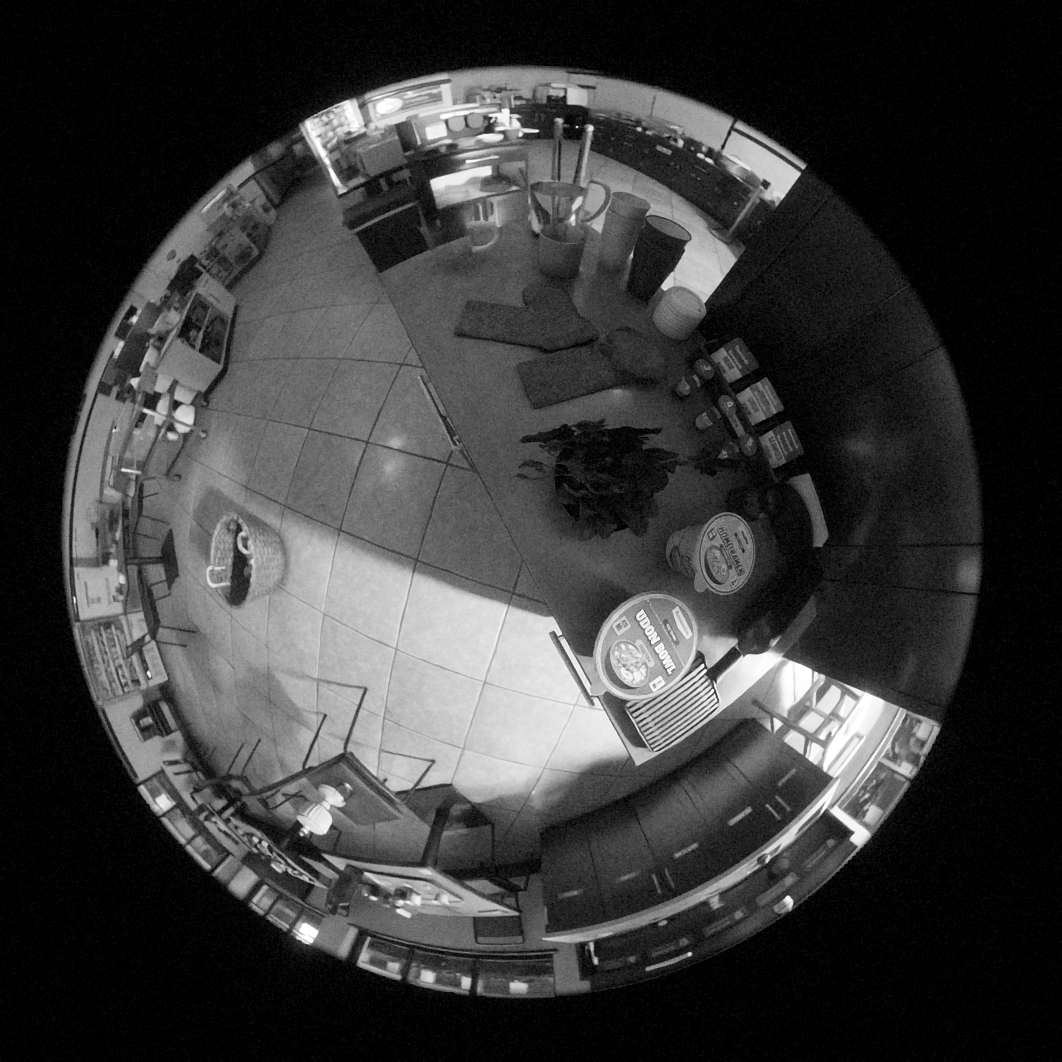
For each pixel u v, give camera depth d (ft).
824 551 1.152
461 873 3.682
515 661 4.046
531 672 4.041
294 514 4.109
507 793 3.963
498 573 4.084
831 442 0.857
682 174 3.281
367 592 4.074
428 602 4.072
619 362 1.170
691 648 1.019
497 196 2.846
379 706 4.017
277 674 4.019
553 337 1.226
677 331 1.237
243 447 4.153
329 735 3.985
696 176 2.946
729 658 1.108
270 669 4.020
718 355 1.145
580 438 0.921
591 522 0.954
